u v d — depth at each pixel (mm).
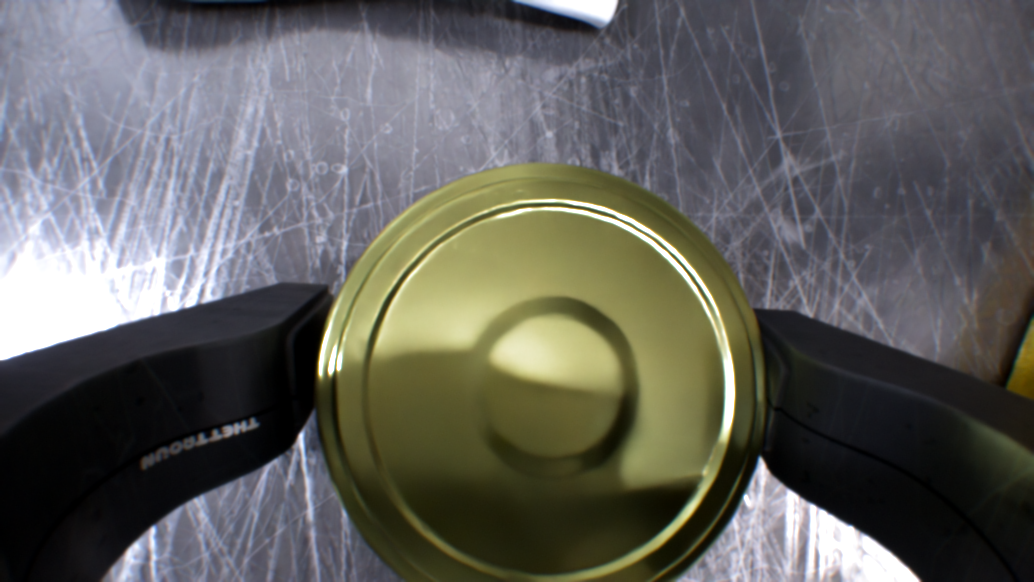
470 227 85
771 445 89
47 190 143
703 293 88
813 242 167
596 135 163
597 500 82
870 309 166
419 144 156
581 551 81
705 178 165
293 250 149
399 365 81
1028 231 176
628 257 87
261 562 139
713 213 164
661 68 167
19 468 54
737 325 87
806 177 169
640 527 83
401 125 156
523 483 82
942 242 172
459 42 161
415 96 157
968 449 66
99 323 141
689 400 86
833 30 176
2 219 141
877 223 170
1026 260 174
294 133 152
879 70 176
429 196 86
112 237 144
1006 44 183
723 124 168
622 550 82
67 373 64
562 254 86
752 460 87
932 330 168
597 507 82
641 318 86
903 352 84
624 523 83
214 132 150
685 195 164
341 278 149
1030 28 184
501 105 160
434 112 158
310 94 154
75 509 63
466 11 162
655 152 164
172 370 72
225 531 139
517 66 162
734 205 165
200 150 149
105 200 145
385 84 157
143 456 71
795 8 175
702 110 167
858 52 176
